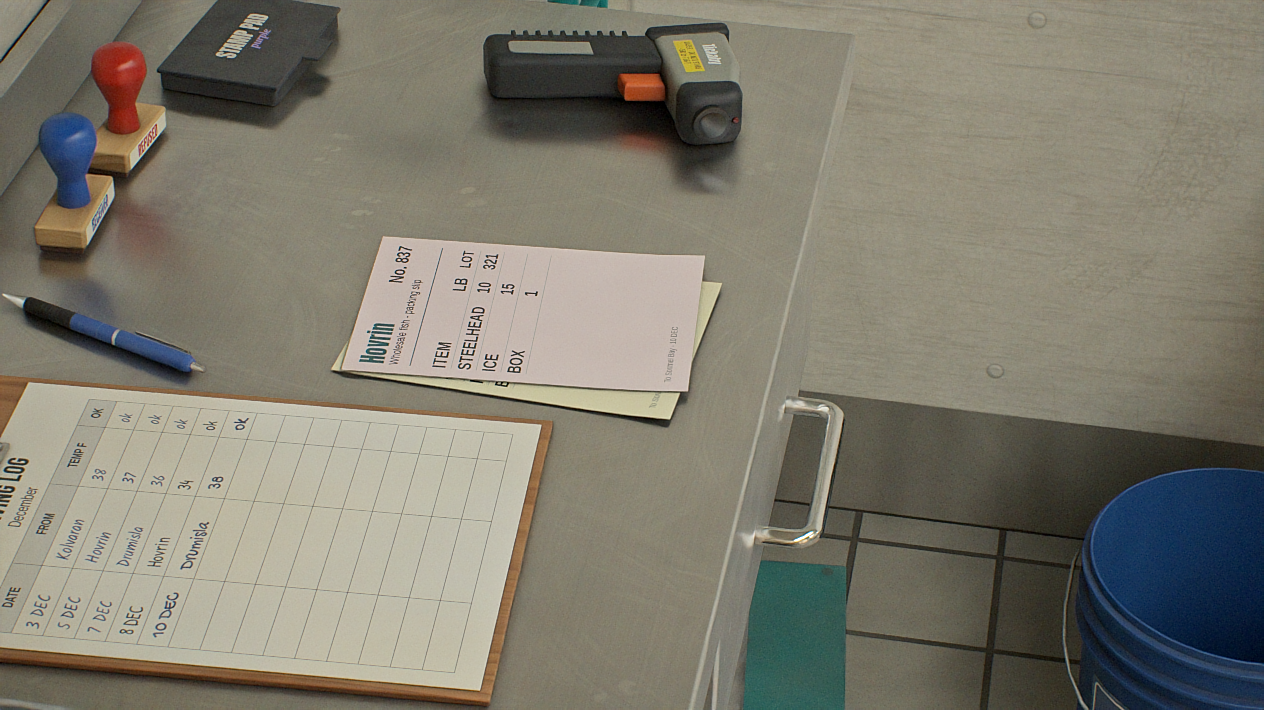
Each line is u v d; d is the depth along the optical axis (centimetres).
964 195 276.4
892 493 297.8
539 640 133.7
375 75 180.5
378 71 180.9
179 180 168.8
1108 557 261.1
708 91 172.0
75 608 134.1
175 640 132.3
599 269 161.0
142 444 145.3
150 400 148.7
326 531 139.6
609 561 138.9
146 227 164.1
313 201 167.1
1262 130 266.7
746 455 146.6
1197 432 286.9
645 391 151.0
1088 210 274.8
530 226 165.3
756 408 150.3
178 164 170.3
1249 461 287.5
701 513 142.4
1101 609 248.7
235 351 153.5
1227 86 264.8
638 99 175.8
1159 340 281.6
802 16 268.7
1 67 167.6
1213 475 262.7
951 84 269.9
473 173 170.3
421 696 129.6
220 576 136.4
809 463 297.5
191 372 151.7
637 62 176.6
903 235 280.1
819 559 292.9
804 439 295.9
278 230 164.2
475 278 159.9
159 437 145.9
